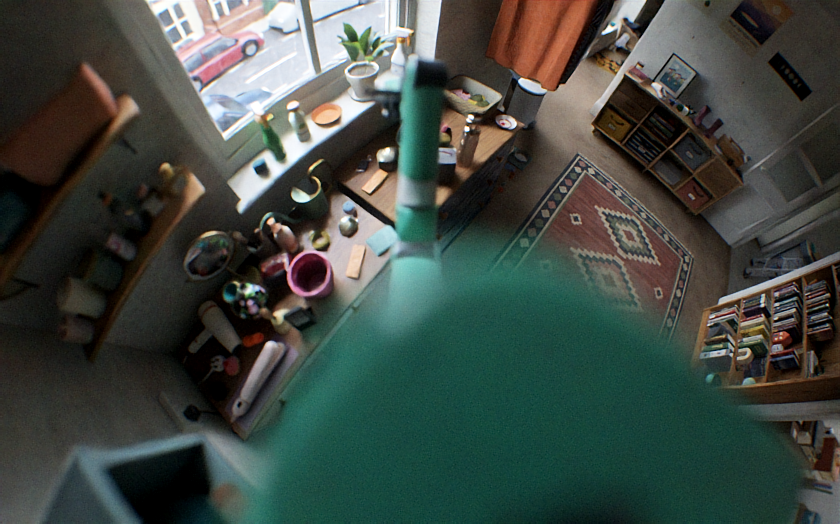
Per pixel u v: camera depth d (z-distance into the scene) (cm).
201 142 53.4
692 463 6.6
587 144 242.5
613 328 7.4
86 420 20.3
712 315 198.1
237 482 28.7
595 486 6.0
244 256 86.9
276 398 75.5
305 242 91.2
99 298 29.0
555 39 90.5
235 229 75.6
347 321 6.9
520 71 113.1
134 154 29.8
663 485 6.2
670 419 6.9
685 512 6.0
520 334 6.9
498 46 105.3
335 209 96.9
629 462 6.3
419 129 44.3
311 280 86.7
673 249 223.7
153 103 27.5
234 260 82.9
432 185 51.7
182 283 63.6
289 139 80.1
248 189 72.2
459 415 6.1
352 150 105.6
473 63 128.5
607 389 6.9
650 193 240.8
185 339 71.6
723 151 174.4
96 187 24.1
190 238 59.2
